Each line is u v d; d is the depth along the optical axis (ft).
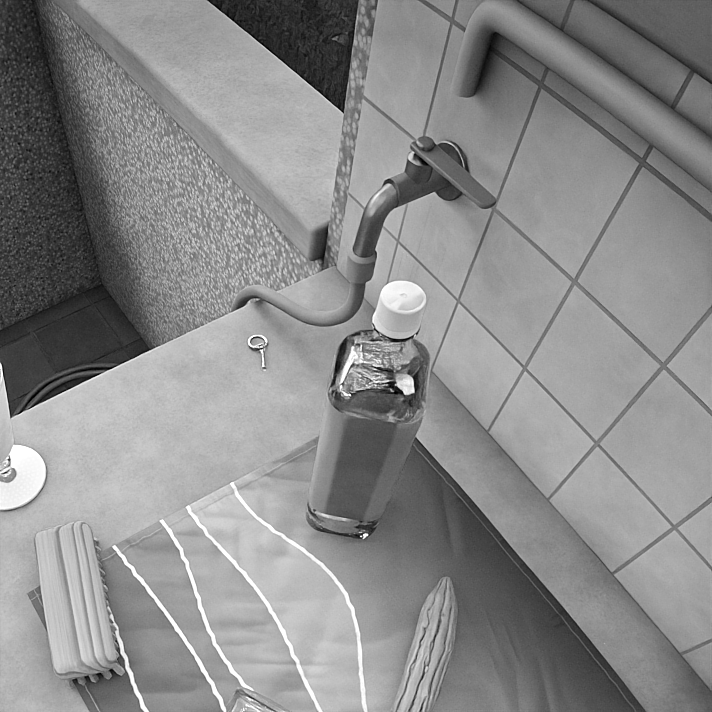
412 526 2.045
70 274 5.657
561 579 1.983
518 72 1.379
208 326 2.356
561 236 1.524
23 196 4.812
